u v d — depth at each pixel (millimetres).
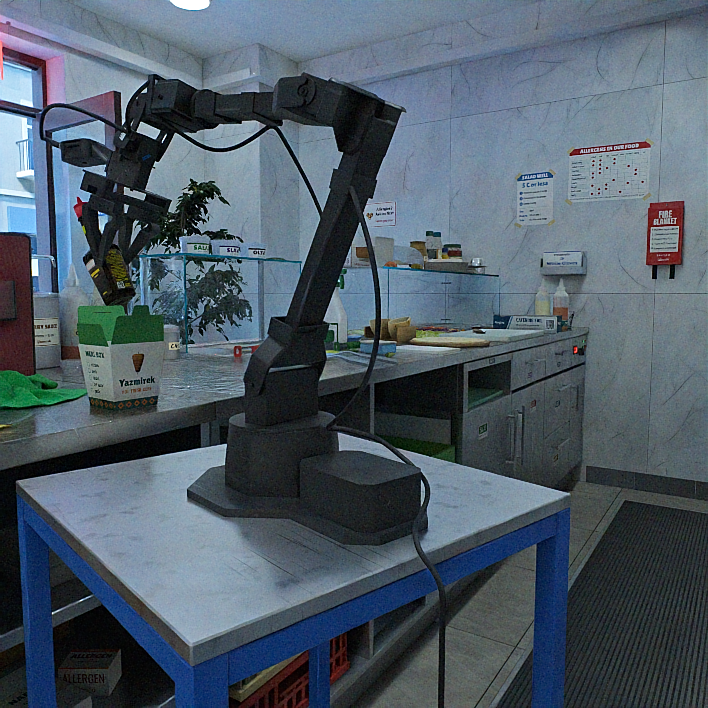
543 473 2895
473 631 1993
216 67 4316
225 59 4266
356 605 495
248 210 4256
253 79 4087
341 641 1518
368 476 585
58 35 3391
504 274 3756
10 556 926
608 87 3362
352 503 568
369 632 1584
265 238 4261
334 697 1457
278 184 4348
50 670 766
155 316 994
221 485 703
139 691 1056
